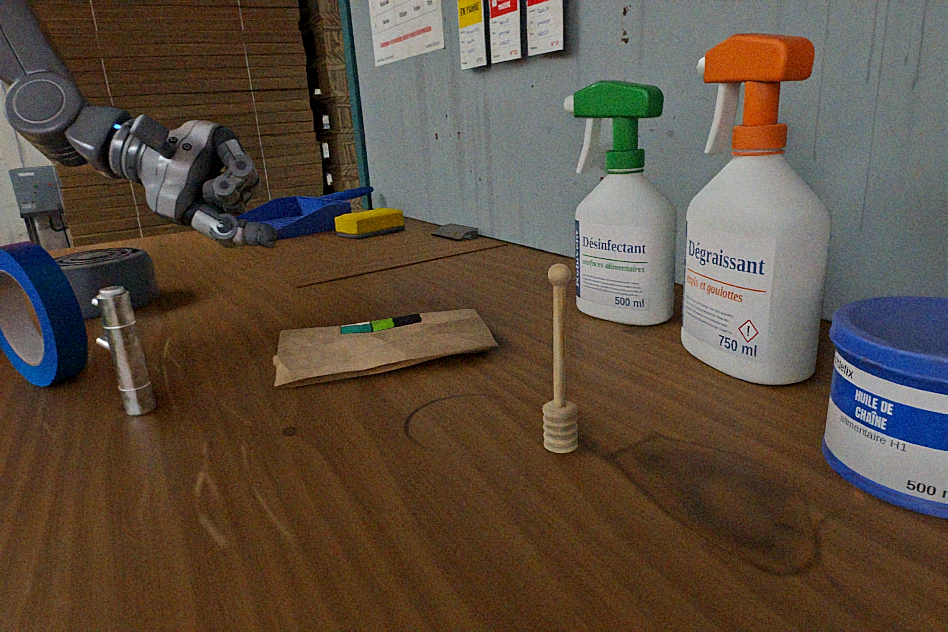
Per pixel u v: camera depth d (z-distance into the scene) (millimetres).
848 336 297
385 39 1175
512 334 554
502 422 397
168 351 571
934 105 426
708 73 440
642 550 273
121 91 2137
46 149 591
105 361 557
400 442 381
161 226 2302
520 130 858
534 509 307
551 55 768
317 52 2509
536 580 260
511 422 396
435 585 261
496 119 904
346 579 268
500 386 450
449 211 1094
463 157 1011
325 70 2452
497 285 717
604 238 547
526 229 896
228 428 414
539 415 403
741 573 256
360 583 265
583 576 261
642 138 666
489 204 971
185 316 680
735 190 412
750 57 397
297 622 246
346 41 1324
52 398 482
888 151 458
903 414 279
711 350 449
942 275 443
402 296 699
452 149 1037
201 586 270
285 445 386
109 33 2078
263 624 247
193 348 575
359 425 406
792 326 401
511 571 266
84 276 686
